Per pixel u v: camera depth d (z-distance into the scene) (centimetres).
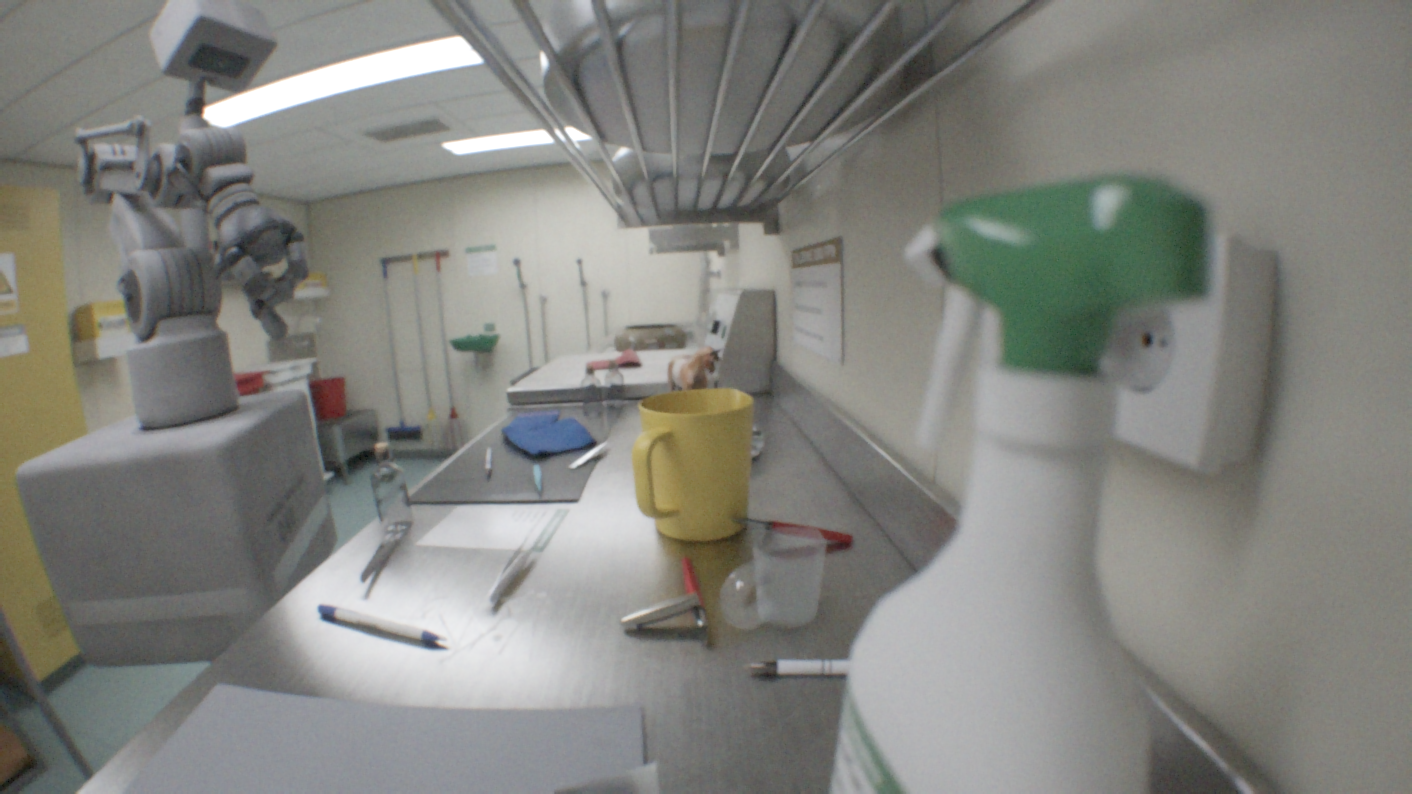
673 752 26.7
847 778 15.5
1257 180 12.5
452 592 43.6
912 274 46.2
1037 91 24.8
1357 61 7.3
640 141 48.3
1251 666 12.8
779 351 115.8
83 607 38.6
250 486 50.4
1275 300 12.6
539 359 367.7
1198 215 6.5
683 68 32.0
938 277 14.5
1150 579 19.3
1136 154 18.6
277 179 258.8
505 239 349.2
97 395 164.7
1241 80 12.0
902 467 47.9
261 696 27.4
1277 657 11.7
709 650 36.0
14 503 96.0
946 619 11.9
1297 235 11.3
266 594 49.8
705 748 26.9
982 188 32.8
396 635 36.8
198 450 44.3
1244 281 12.5
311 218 338.3
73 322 149.7
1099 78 19.7
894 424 52.9
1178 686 16.5
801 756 25.8
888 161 48.5
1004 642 10.3
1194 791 12.9
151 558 42.7
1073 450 9.7
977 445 11.8
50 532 36.1
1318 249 10.5
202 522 45.2
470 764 24.9
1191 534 17.0
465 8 24.0
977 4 28.4
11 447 96.8
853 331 64.7
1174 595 17.7
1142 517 20.2
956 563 12.2
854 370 65.2
